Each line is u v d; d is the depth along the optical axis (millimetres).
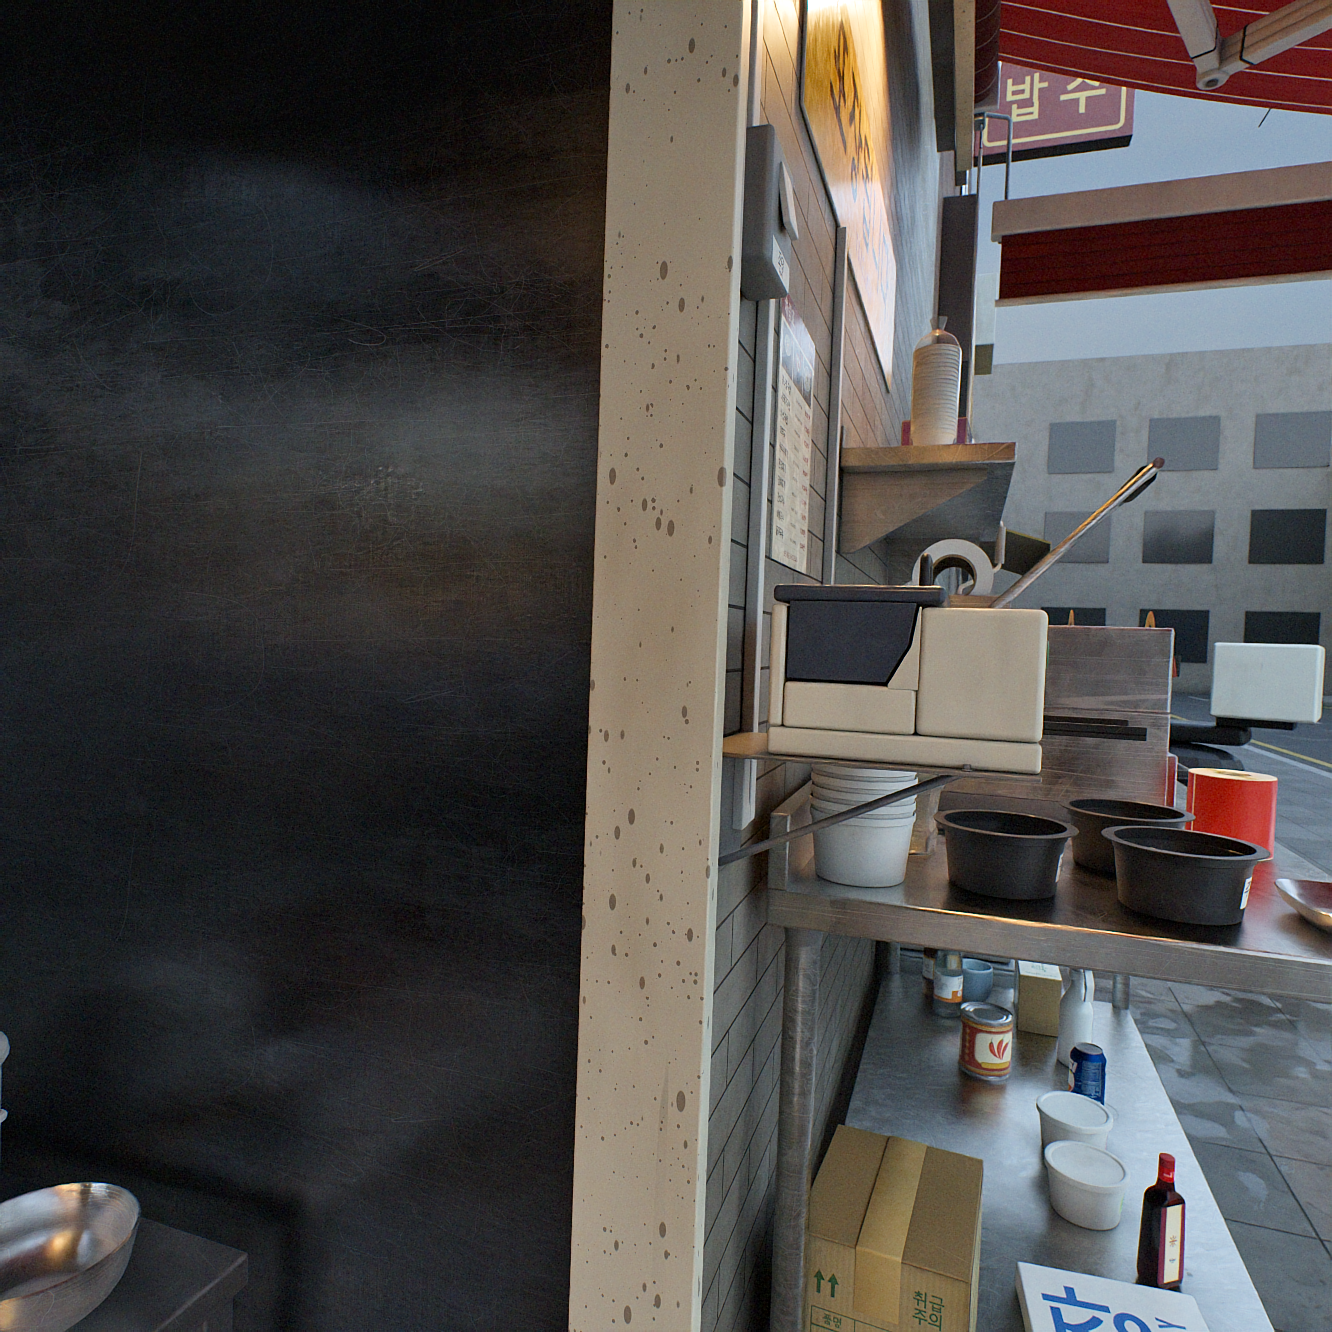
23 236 880
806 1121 932
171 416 821
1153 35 2229
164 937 836
